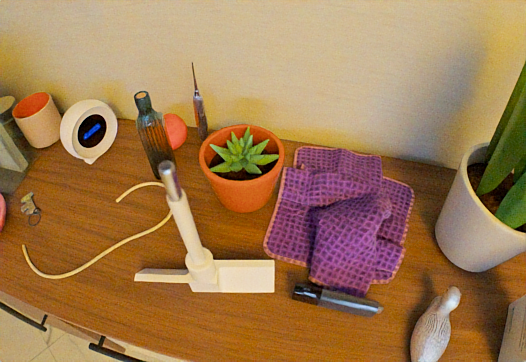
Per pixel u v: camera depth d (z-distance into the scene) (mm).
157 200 474
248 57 461
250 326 365
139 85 539
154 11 421
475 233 339
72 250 418
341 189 442
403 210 465
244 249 428
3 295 600
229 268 380
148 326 360
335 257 387
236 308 379
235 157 408
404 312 374
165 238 435
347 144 557
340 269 391
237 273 383
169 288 391
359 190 441
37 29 466
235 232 443
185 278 369
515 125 262
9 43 496
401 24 372
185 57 479
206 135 535
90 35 467
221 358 341
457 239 375
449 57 389
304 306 381
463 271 406
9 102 520
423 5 344
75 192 480
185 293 388
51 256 410
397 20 369
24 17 446
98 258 409
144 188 487
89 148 499
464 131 476
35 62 528
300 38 421
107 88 556
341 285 389
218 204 471
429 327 335
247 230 446
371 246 392
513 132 267
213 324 366
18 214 451
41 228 437
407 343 350
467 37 359
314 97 495
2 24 460
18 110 508
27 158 527
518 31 328
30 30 468
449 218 383
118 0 412
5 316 998
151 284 394
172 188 240
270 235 438
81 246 422
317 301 365
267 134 442
